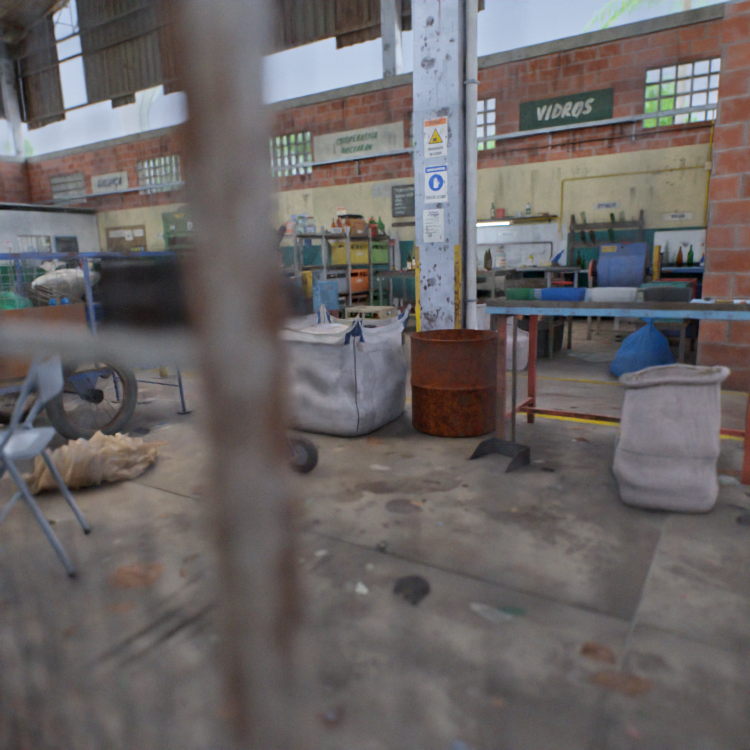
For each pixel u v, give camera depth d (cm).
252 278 41.3
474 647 160.5
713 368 238.2
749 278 420.7
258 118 40.5
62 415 334.6
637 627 33.0
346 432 351.0
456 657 156.8
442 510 247.7
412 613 176.7
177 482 289.0
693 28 787.9
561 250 929.9
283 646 47.6
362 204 1110.3
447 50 509.4
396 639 164.9
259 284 41.9
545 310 294.7
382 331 354.4
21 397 187.0
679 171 825.3
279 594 46.6
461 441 338.9
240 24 38.5
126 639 168.7
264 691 48.8
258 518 45.3
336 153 1120.8
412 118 34.3
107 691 148.3
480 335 379.0
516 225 961.8
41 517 197.2
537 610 176.3
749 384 27.9
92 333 54.6
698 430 230.3
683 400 230.7
